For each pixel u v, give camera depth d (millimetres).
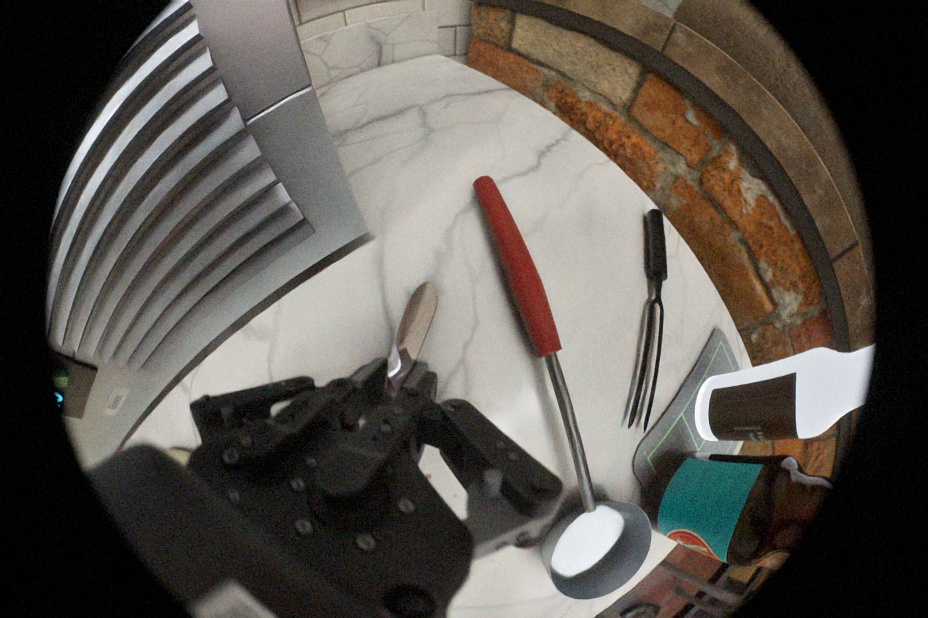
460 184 205
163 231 53
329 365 150
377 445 57
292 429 55
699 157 183
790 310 127
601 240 194
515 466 58
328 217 128
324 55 238
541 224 195
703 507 65
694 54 92
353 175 206
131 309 53
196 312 99
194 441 113
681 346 165
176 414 117
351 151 219
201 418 51
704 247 240
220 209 73
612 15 128
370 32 240
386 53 294
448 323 164
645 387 153
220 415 58
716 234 212
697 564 516
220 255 92
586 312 171
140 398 84
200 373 136
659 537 105
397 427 67
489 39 309
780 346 149
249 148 64
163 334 81
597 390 152
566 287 177
